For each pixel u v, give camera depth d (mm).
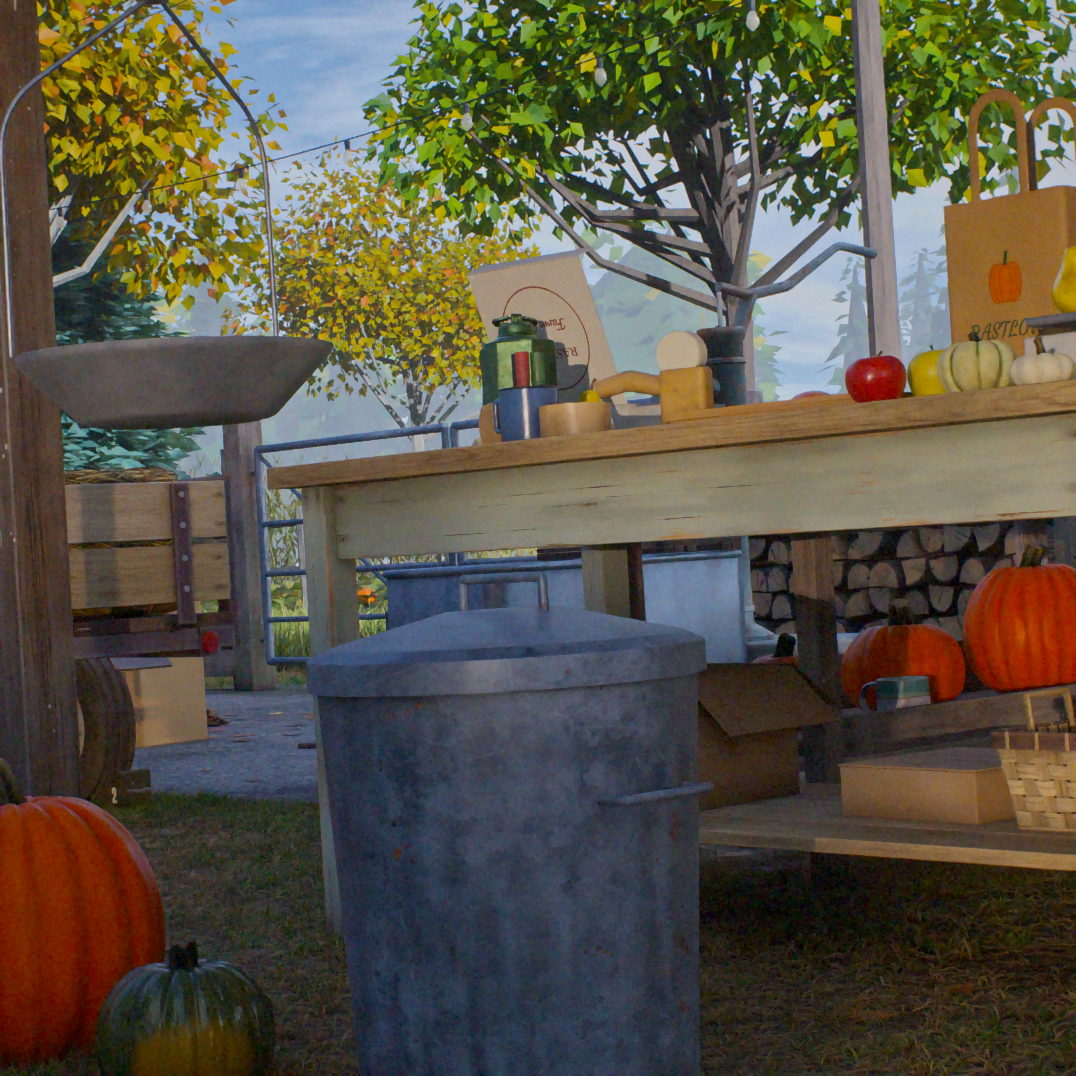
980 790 3220
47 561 3507
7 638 3500
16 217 3498
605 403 3435
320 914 4048
